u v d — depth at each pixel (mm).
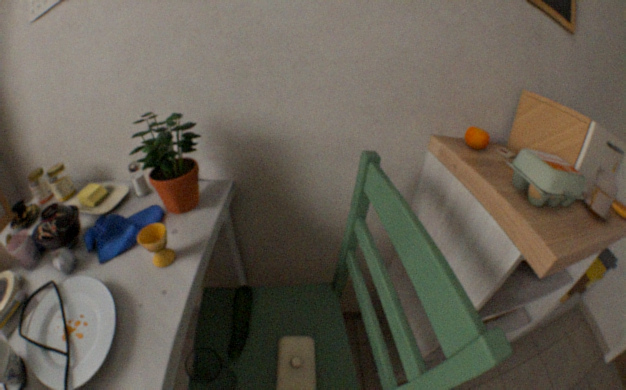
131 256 336
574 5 231
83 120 444
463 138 510
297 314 565
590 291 703
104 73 388
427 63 420
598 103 402
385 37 395
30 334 140
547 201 271
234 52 406
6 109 350
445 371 162
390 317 305
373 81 447
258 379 412
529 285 437
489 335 133
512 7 313
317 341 501
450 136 516
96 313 225
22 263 227
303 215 639
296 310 575
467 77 431
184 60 404
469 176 372
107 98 424
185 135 398
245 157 538
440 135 515
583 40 295
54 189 411
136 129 479
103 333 199
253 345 484
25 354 118
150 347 216
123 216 401
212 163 543
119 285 283
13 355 88
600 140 230
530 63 386
